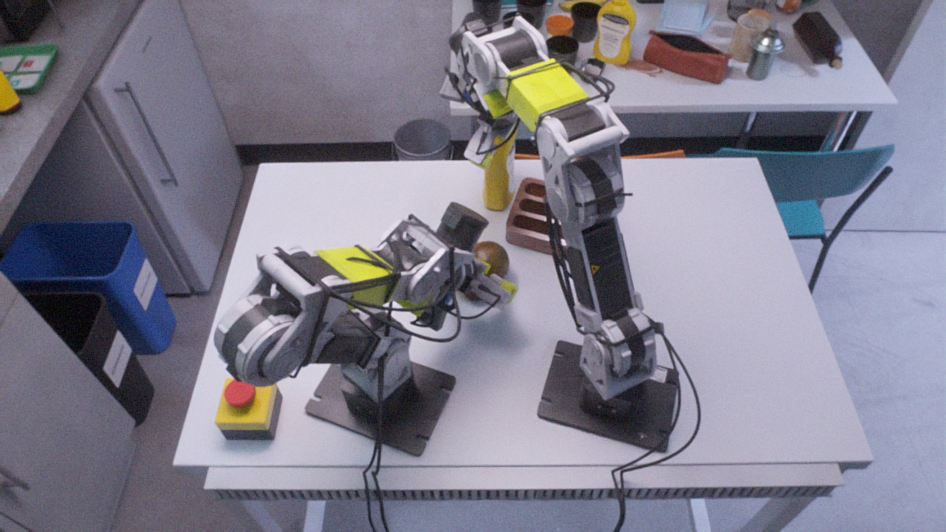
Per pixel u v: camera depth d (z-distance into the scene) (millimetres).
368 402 875
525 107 761
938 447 1815
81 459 1500
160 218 1880
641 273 1076
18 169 1250
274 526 1184
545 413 914
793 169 1444
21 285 1742
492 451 890
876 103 1598
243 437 899
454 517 1727
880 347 2022
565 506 1739
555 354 983
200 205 2090
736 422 909
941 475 1765
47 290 1761
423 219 1159
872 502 1725
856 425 902
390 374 841
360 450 895
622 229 1136
